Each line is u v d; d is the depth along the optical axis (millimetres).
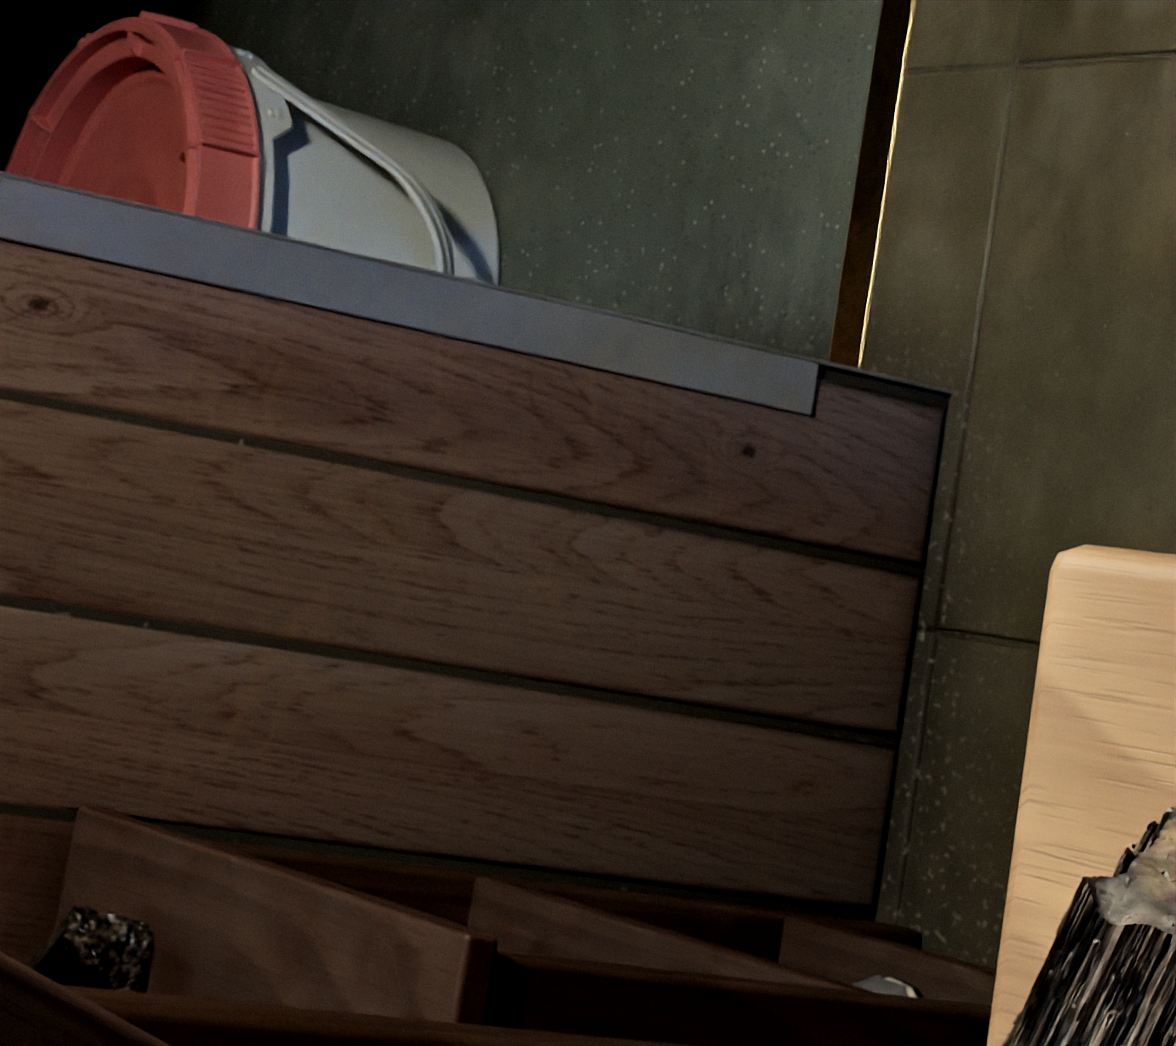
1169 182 1792
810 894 1830
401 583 1706
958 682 1842
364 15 2596
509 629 1738
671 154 2196
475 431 1734
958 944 1794
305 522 1679
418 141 2382
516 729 1737
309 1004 1372
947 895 1810
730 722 1809
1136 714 515
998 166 1915
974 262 1912
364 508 1697
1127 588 523
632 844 1770
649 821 1777
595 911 1583
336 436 1691
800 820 1829
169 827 1631
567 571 1759
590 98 2294
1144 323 1783
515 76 2385
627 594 1778
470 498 1730
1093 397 1803
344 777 1682
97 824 1565
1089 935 451
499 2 2427
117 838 1545
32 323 1606
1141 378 1776
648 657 1783
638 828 1773
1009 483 1844
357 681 1689
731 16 2174
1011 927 527
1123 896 452
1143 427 1766
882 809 1859
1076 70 1877
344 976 1354
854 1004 1390
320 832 1673
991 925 1777
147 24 2305
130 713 1622
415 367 1717
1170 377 1757
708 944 1508
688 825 1790
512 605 1740
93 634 1614
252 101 2241
